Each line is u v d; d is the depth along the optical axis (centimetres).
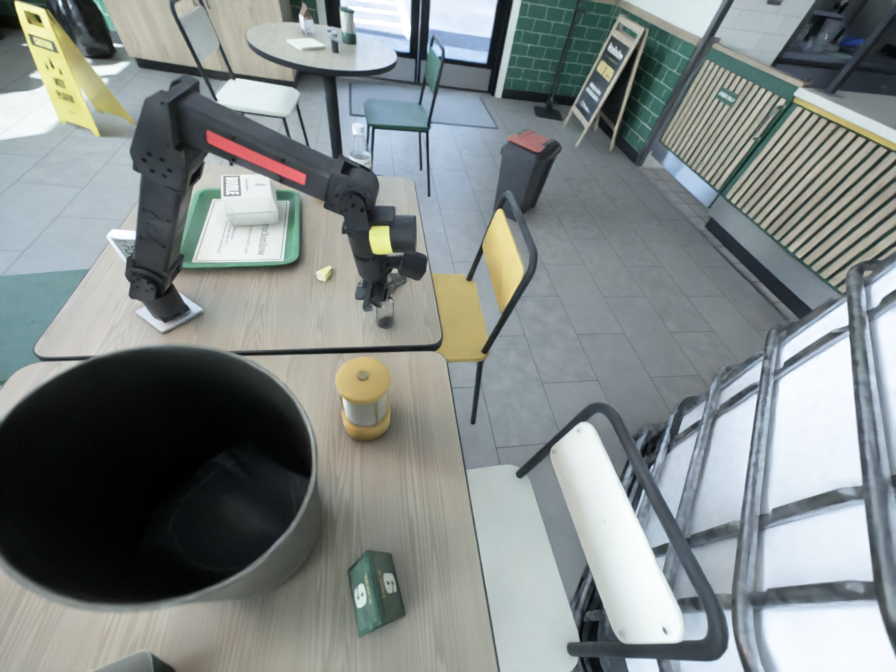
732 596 58.5
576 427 73.0
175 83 47.5
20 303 106.8
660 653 54.3
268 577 36.4
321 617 48.5
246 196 91.1
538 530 86.8
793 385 83.5
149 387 39.4
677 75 308.6
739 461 84.3
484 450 147.3
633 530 59.9
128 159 238.9
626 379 181.9
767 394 85.2
